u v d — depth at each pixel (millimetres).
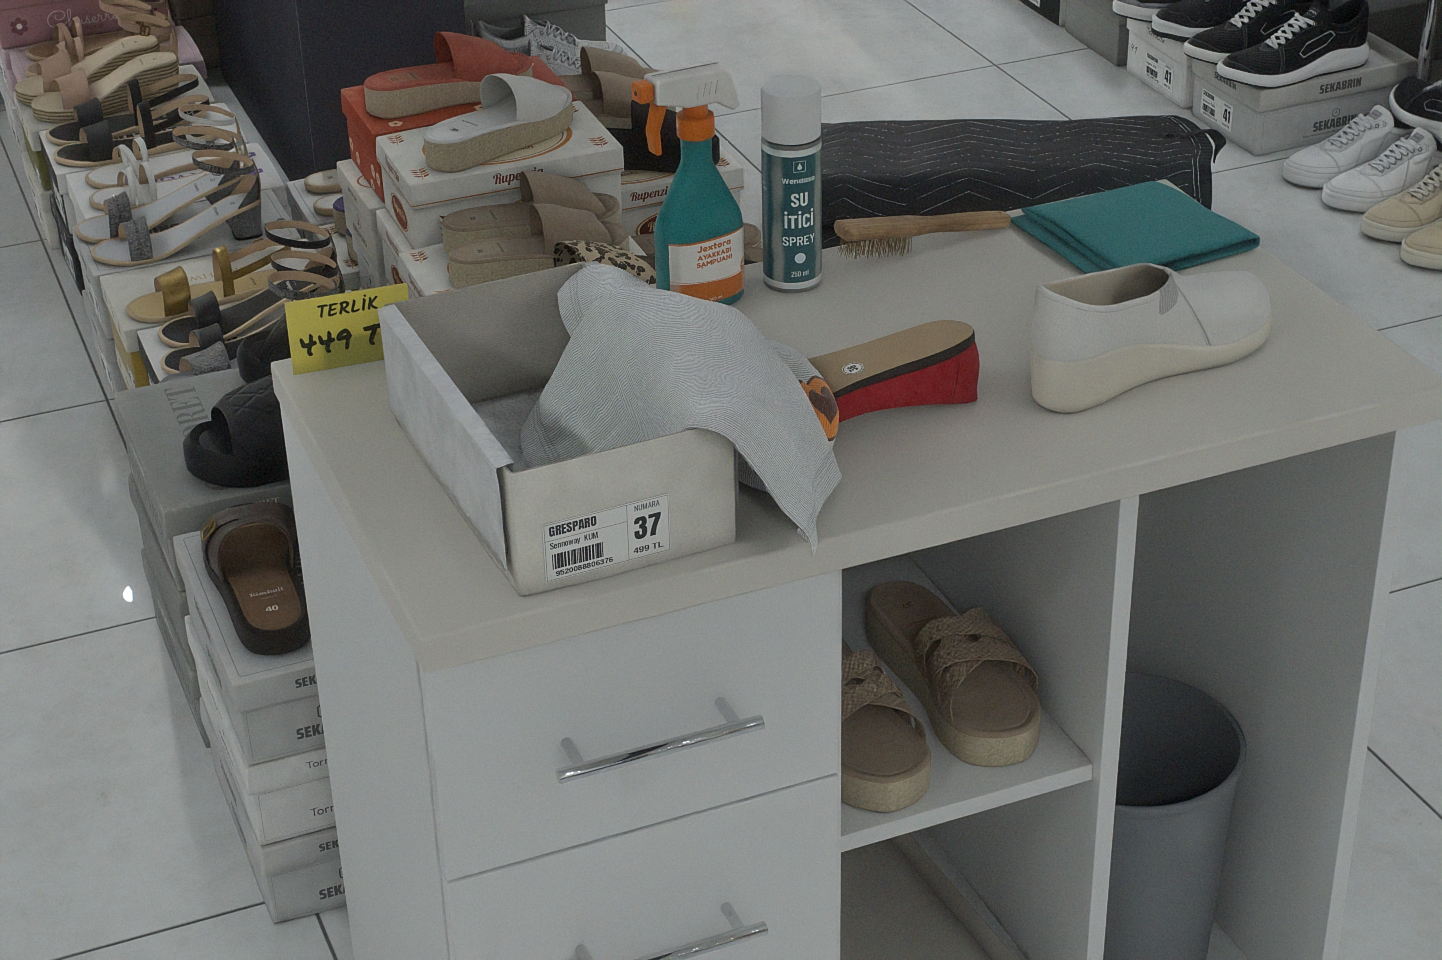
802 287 2213
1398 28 4580
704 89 2090
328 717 2288
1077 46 4754
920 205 3873
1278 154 4300
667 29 4880
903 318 2170
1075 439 1984
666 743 1873
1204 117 4414
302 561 2228
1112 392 2028
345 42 3970
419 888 2022
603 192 3401
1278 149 4305
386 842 2130
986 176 3873
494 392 2056
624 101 3852
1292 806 2406
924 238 2307
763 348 1913
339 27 3954
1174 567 2523
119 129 3937
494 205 3319
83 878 2710
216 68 4754
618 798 1935
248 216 3574
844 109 4514
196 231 3557
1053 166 3877
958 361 2002
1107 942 2440
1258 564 2365
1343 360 2087
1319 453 2223
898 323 2162
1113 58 4664
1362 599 2209
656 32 4867
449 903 1920
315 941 2614
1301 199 4140
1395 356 2091
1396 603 3111
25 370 3721
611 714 1891
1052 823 2284
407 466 1970
